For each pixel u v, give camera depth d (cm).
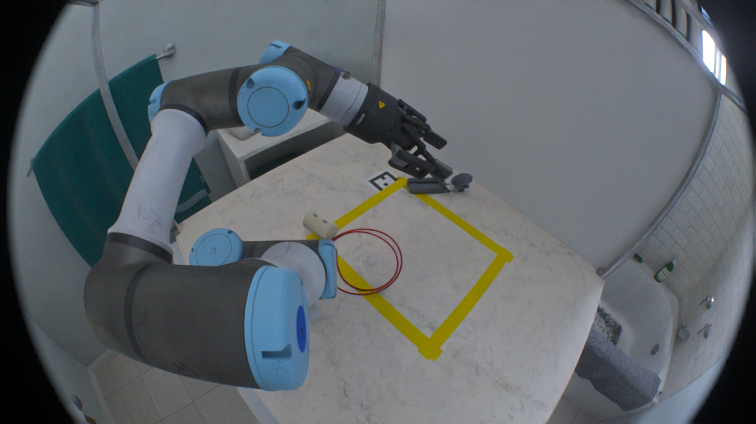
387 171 79.7
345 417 36.1
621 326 106.0
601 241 55.0
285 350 11.3
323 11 90.0
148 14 42.4
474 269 58.5
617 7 25.7
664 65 23.9
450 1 52.8
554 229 65.6
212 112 20.7
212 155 94.4
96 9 12.0
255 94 19.2
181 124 18.5
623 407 60.8
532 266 59.5
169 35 53.9
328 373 41.4
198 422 78.3
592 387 79.2
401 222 66.7
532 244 64.2
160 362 9.6
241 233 60.5
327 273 33.8
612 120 40.8
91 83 37.8
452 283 55.8
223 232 34.4
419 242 62.8
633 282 105.0
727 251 36.3
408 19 64.3
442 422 36.0
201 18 58.8
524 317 50.3
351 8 97.5
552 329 48.0
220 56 73.3
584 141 48.4
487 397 38.9
